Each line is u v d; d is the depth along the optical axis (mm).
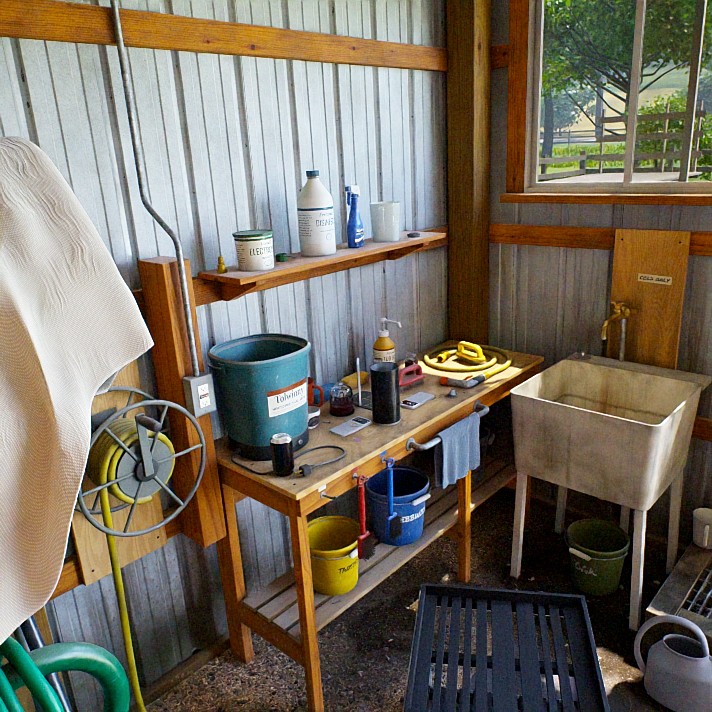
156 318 1880
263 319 2326
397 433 2137
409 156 2789
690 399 2303
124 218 1879
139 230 1900
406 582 2722
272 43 2088
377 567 2353
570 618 1846
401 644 2385
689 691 2002
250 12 2056
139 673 2194
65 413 628
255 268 1985
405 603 2597
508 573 2743
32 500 637
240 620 2269
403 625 2479
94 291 711
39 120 1646
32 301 671
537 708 1560
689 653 2114
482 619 1861
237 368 1881
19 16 1536
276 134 2216
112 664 1060
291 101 2252
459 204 2919
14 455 617
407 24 2631
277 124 2212
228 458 2027
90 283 712
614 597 2572
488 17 2707
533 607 1913
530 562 2807
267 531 2524
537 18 2636
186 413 1789
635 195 2476
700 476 2681
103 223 1820
